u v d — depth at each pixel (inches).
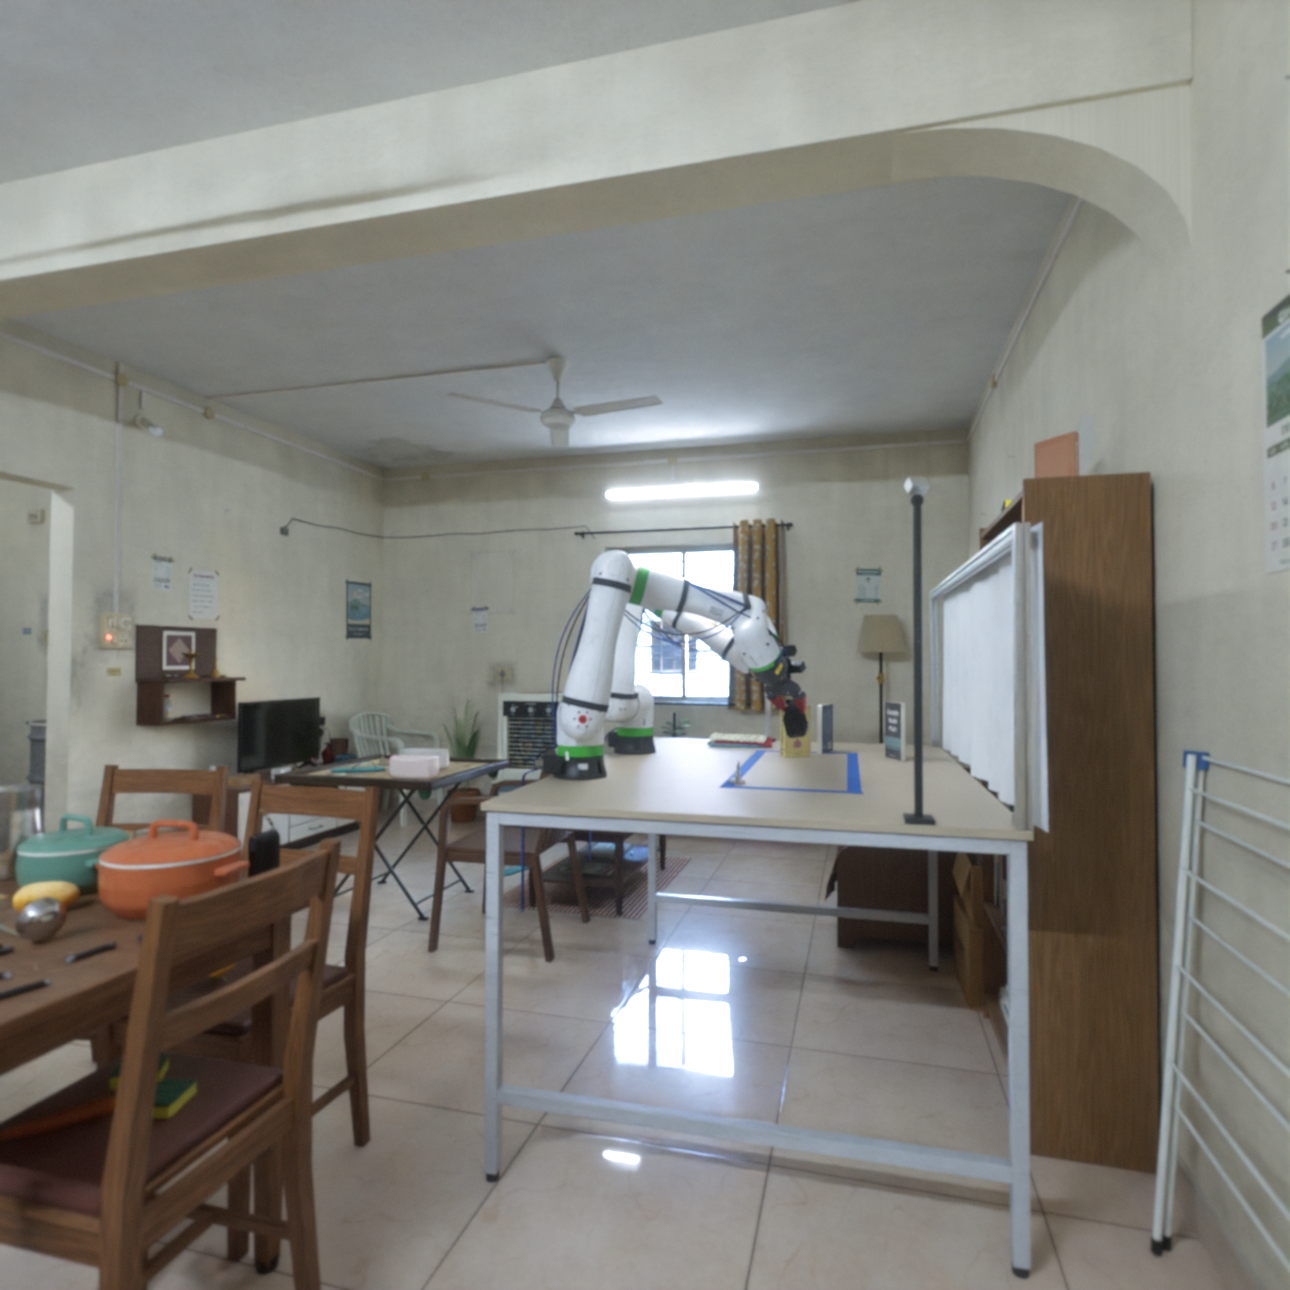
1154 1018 74.95
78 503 158.71
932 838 64.40
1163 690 74.64
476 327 149.28
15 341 146.51
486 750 247.76
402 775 147.22
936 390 183.25
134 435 170.98
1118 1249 65.11
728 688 222.06
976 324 147.24
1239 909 59.69
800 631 222.66
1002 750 75.74
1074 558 77.77
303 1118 56.63
